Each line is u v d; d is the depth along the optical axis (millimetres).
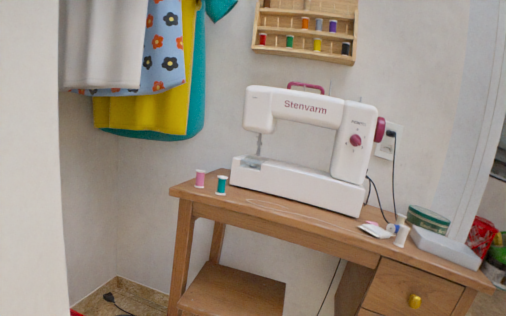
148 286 1593
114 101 934
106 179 1357
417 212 640
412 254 483
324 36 672
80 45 678
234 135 1041
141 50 633
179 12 634
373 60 646
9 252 434
